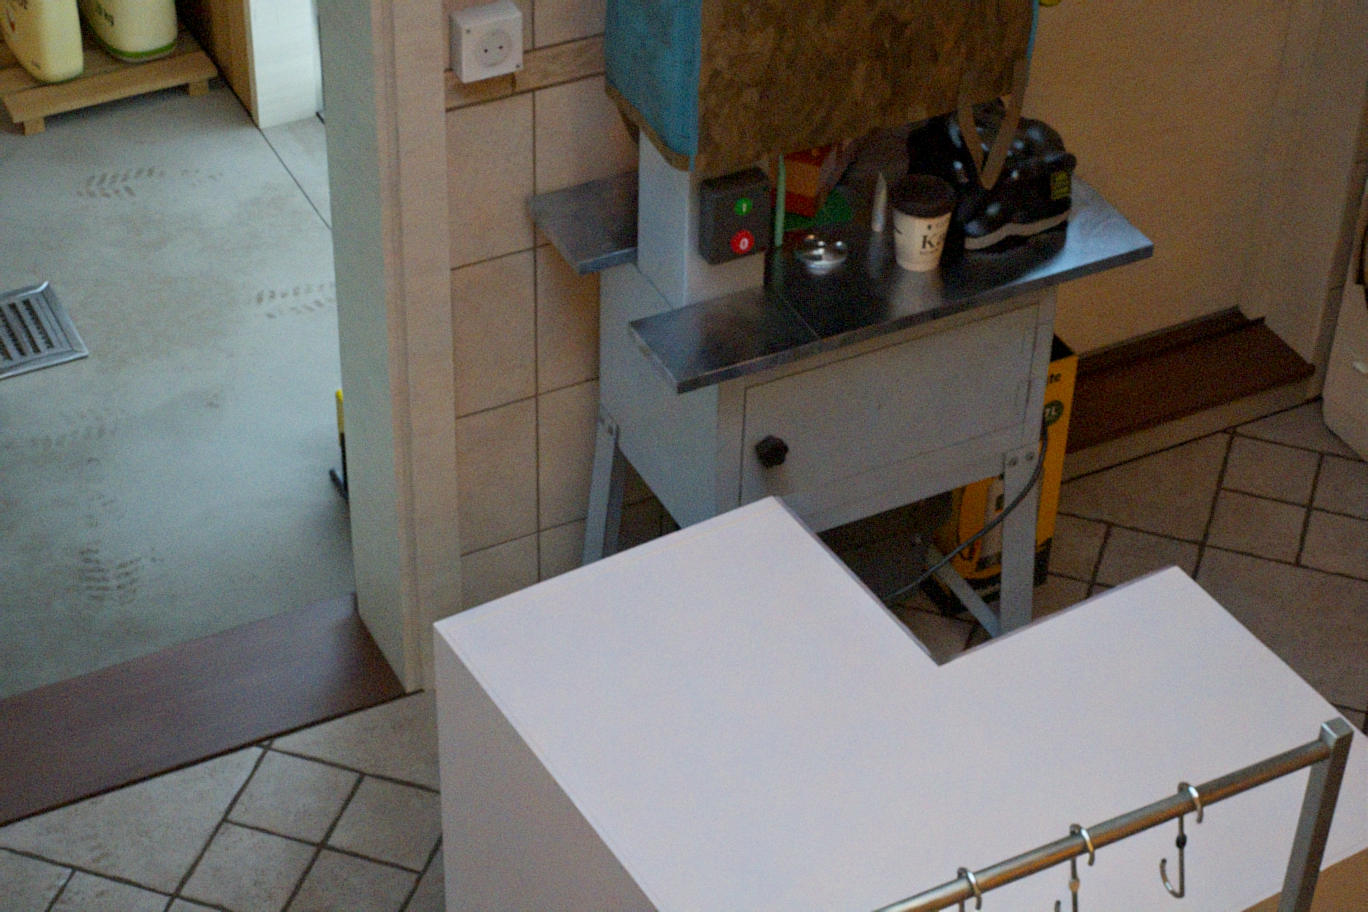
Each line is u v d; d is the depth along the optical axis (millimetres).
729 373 3452
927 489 3828
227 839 3945
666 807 2900
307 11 5326
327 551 4445
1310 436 4769
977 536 3898
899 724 3009
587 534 4061
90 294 4977
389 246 3686
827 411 3634
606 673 3057
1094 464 4662
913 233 3579
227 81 5584
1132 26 4353
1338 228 4607
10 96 5400
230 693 4173
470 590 4131
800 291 3578
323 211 5211
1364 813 2925
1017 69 3501
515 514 4085
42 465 4591
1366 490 4658
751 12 3249
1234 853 2873
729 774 2941
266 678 4202
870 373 3631
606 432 3915
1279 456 4722
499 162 3693
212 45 5589
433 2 3482
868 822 2892
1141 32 4370
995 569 4358
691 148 3338
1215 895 2826
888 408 3687
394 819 3988
